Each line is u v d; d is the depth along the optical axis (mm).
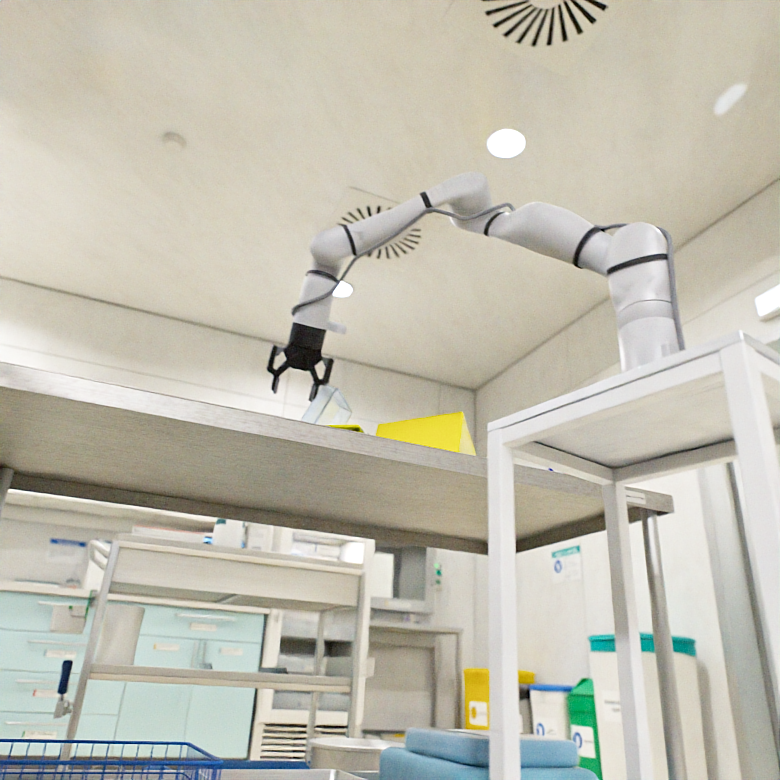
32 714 3272
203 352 4995
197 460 1276
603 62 2793
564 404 914
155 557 2202
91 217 3935
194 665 3647
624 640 1041
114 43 2831
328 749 1755
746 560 3255
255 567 2324
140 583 2155
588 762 3195
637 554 3674
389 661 4702
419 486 1362
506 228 1266
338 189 3599
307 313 1370
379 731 4222
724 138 3135
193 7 2659
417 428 1736
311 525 1668
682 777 1126
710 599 3173
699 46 2702
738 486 3396
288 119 3167
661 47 2715
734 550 3237
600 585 3892
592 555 4013
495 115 3080
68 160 3501
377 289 4493
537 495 1378
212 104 3107
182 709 3545
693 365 769
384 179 3509
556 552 4336
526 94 2963
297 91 3013
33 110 3197
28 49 2881
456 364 5473
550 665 4148
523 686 3755
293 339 1383
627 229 1064
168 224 3958
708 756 3000
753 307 3317
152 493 1531
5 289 4567
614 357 4233
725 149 3197
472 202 1324
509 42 2721
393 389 5574
